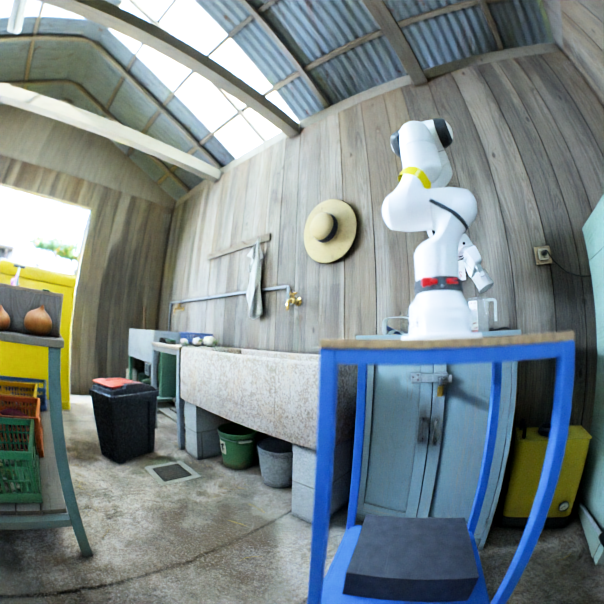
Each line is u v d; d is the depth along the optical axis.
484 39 1.043
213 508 0.971
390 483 0.875
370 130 1.641
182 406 1.666
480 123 1.157
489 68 1.089
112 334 2.784
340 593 0.405
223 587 0.495
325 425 0.440
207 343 1.976
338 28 1.360
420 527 0.564
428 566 0.391
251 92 1.661
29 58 1.113
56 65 1.485
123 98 2.196
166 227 3.472
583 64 0.586
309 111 2.089
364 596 0.381
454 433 0.776
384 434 0.939
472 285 1.155
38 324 0.522
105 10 0.699
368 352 0.438
